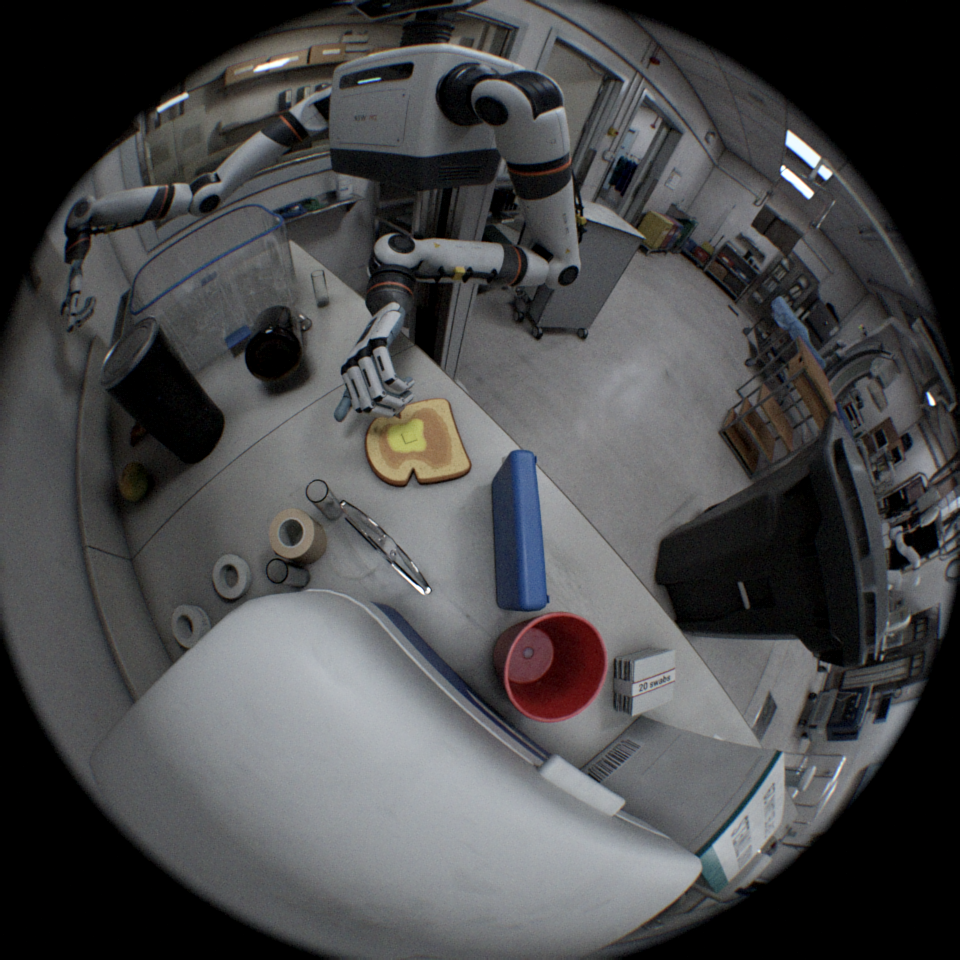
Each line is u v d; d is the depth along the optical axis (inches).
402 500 14.41
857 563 13.11
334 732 2.41
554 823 2.27
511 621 13.22
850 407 94.60
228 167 8.56
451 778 2.42
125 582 8.18
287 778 1.97
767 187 63.11
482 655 12.41
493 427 16.84
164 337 7.58
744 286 140.78
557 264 16.89
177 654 8.87
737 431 75.55
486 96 5.51
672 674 11.60
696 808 4.15
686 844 2.77
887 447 63.58
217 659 2.37
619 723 11.82
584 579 14.57
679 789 5.65
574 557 14.91
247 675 2.41
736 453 73.41
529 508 11.52
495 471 15.86
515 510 11.58
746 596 33.10
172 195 6.52
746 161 58.20
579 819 2.47
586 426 63.96
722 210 110.21
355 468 14.53
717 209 112.88
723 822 2.66
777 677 48.67
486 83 4.86
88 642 3.77
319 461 14.30
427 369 17.56
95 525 7.26
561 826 2.24
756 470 75.23
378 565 13.09
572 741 11.22
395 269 12.01
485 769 2.68
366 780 2.22
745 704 44.73
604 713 11.99
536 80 4.55
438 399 16.30
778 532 26.14
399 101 6.57
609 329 81.25
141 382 6.91
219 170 8.53
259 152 8.96
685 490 63.71
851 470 14.05
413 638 8.15
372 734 2.49
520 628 9.98
